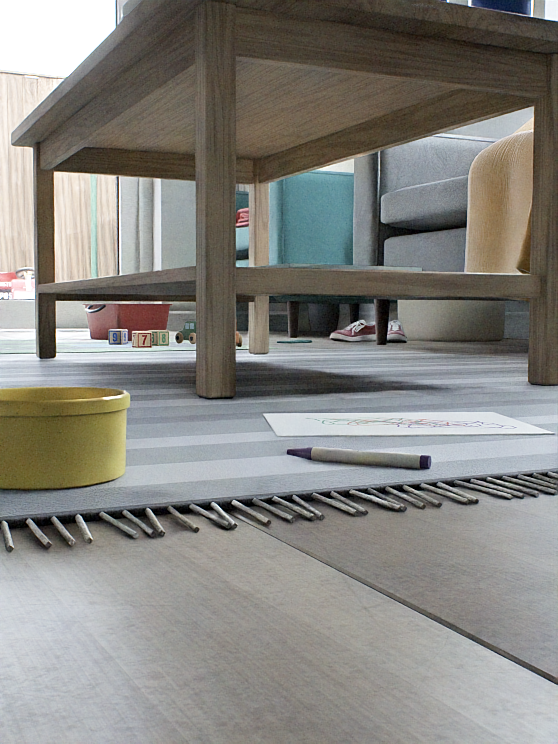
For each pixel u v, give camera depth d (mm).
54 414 476
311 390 1092
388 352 2100
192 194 4317
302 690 241
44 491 479
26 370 1435
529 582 338
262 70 1224
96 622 293
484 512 455
